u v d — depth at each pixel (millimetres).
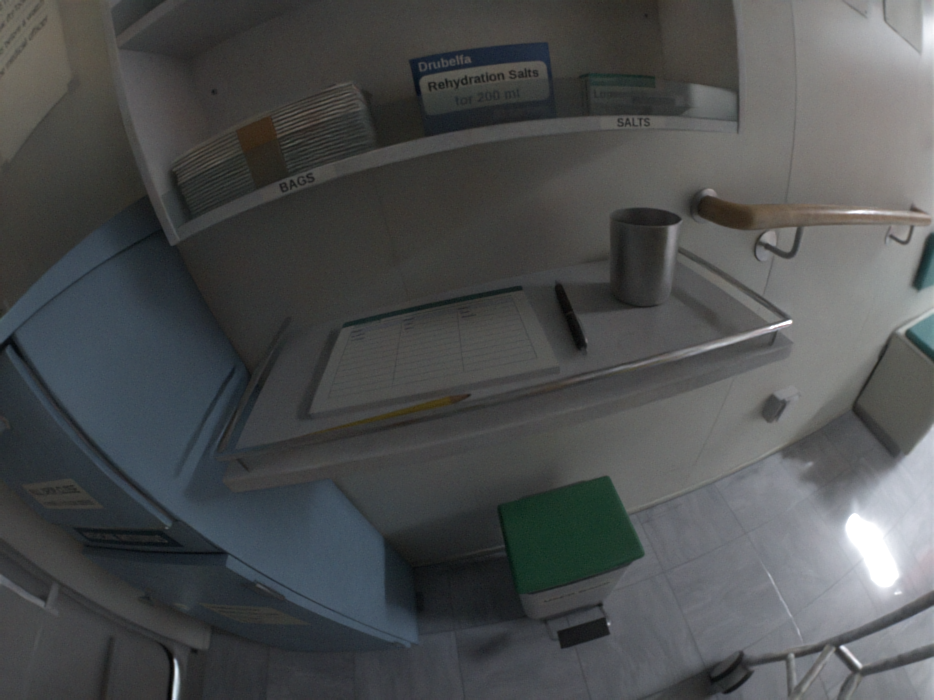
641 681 568
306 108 185
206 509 276
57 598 324
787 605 579
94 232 175
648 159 343
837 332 625
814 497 782
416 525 763
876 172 352
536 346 281
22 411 121
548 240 393
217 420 334
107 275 197
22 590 218
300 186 206
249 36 192
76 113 158
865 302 581
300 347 368
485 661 683
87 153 195
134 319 230
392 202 338
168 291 282
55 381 135
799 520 748
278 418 274
